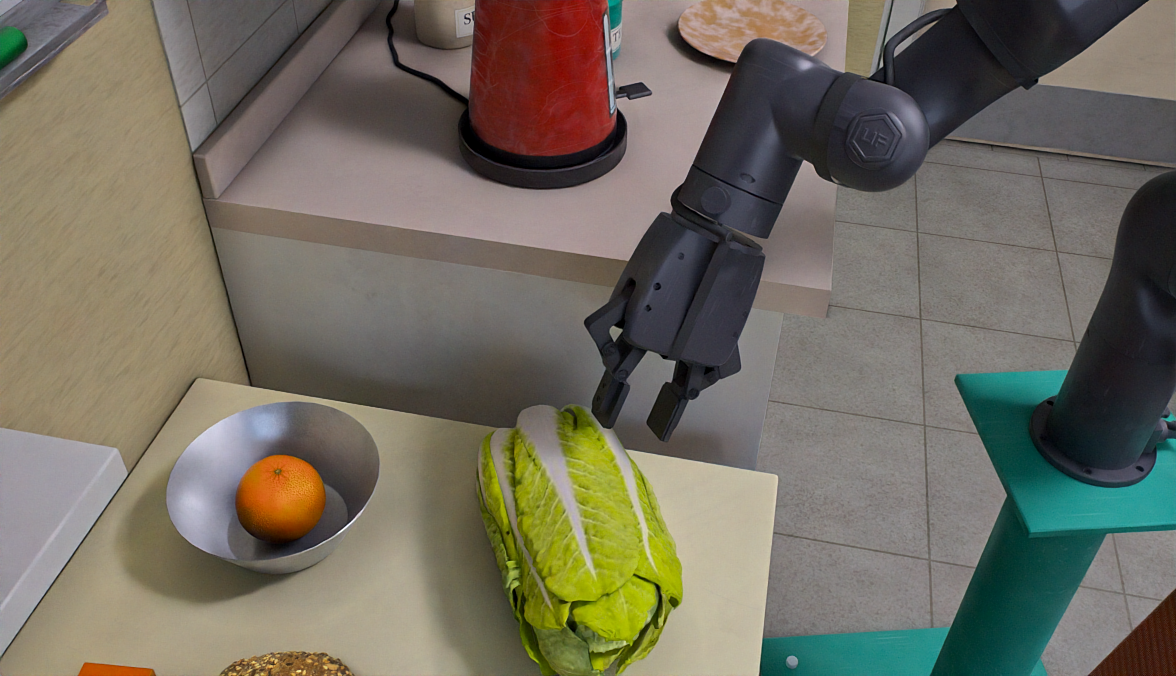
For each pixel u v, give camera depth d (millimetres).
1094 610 1806
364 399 1205
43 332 850
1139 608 1812
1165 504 1058
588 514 818
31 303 831
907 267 2498
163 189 989
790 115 749
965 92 815
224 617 888
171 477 910
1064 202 2724
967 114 824
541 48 1008
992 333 2332
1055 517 1041
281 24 1164
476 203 1067
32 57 713
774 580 1828
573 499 830
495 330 1097
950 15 797
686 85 1262
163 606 894
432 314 1100
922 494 1983
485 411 1180
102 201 900
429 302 1089
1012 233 2615
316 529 955
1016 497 1058
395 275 1074
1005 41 766
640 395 1118
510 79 1033
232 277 1120
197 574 919
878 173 733
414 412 1204
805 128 746
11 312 810
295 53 1182
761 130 757
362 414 1066
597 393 837
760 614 909
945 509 1959
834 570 1848
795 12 1385
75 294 883
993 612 1261
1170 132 2788
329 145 1137
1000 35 766
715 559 950
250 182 1080
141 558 929
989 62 791
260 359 1195
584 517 818
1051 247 2577
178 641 870
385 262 1066
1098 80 2736
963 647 1335
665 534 858
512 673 859
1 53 702
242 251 1093
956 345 2298
